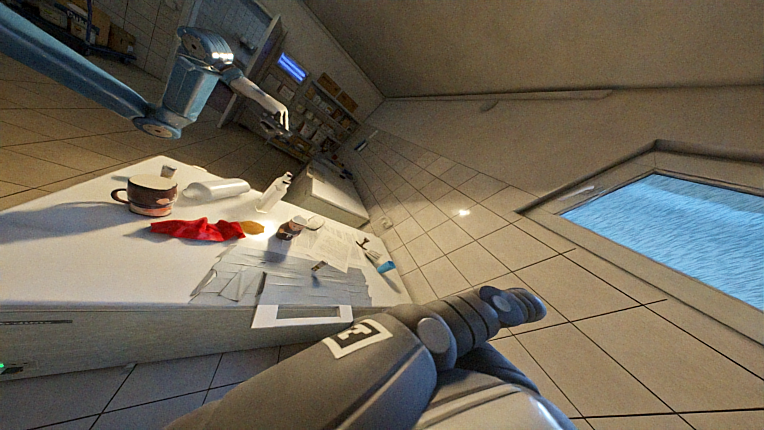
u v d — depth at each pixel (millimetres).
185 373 779
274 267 588
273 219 773
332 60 3025
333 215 1532
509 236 855
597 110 885
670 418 426
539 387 575
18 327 319
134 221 437
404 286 1058
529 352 626
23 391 556
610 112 843
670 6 587
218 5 4188
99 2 2183
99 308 318
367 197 2007
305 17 2603
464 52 1320
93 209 404
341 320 589
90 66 463
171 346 608
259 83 3062
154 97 2309
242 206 714
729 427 384
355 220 1646
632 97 815
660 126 703
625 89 850
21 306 269
